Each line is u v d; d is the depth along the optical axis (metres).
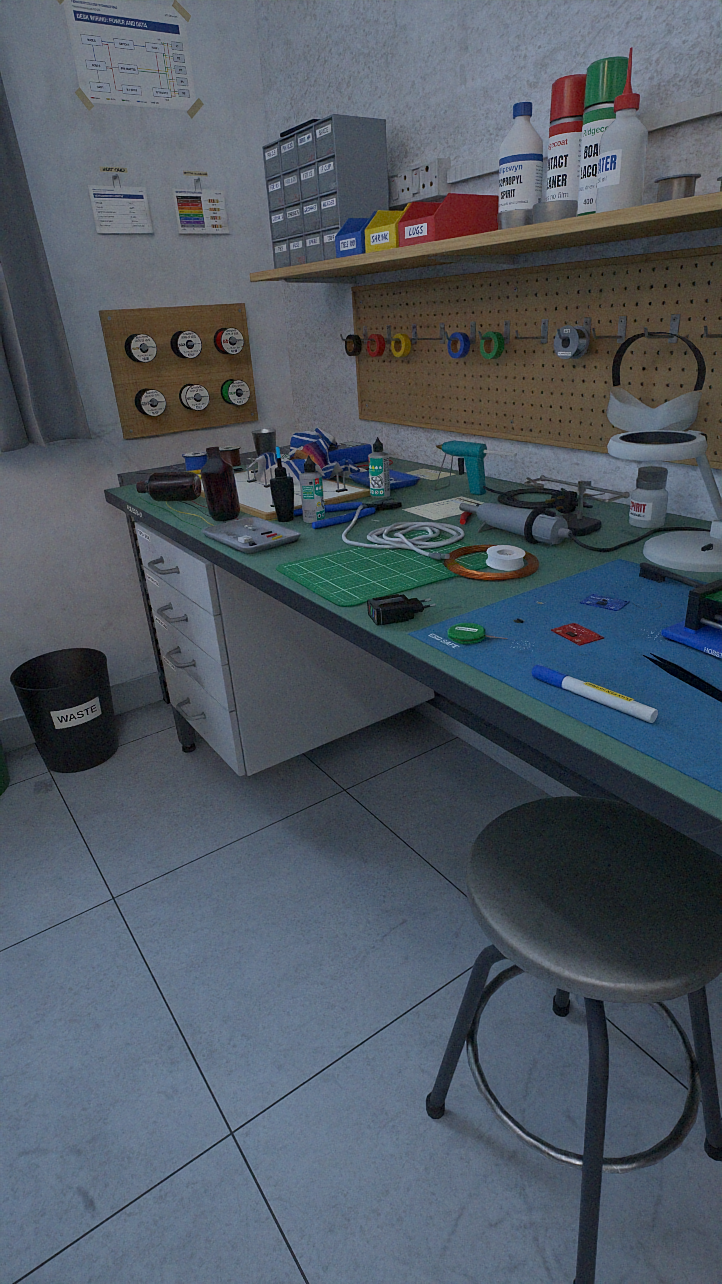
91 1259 0.936
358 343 1.800
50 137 1.687
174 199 1.877
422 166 1.479
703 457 0.974
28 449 1.872
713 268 1.082
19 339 1.643
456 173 1.436
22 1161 1.051
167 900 1.511
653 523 1.179
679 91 1.064
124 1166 1.037
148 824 1.744
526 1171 1.000
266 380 2.189
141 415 1.992
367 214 1.524
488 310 1.471
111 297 1.870
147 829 1.727
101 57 1.693
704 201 0.841
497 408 1.529
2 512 1.884
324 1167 1.020
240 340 2.029
